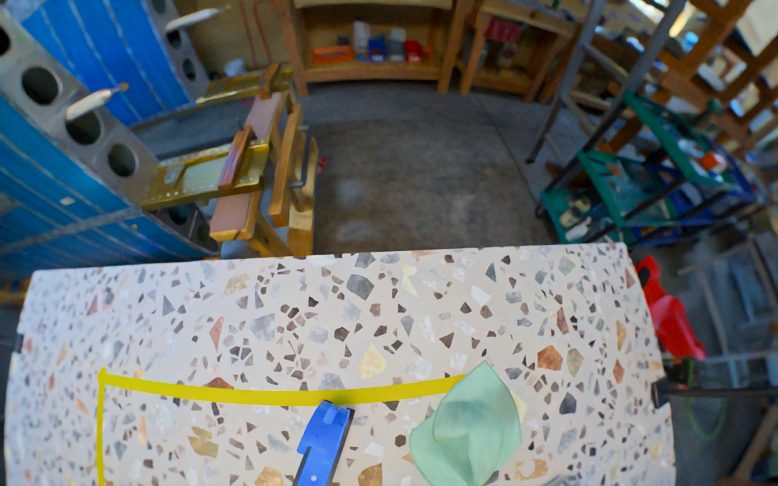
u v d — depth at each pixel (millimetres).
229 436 260
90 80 375
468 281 383
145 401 257
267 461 252
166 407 261
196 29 1336
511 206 1363
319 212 1259
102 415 228
